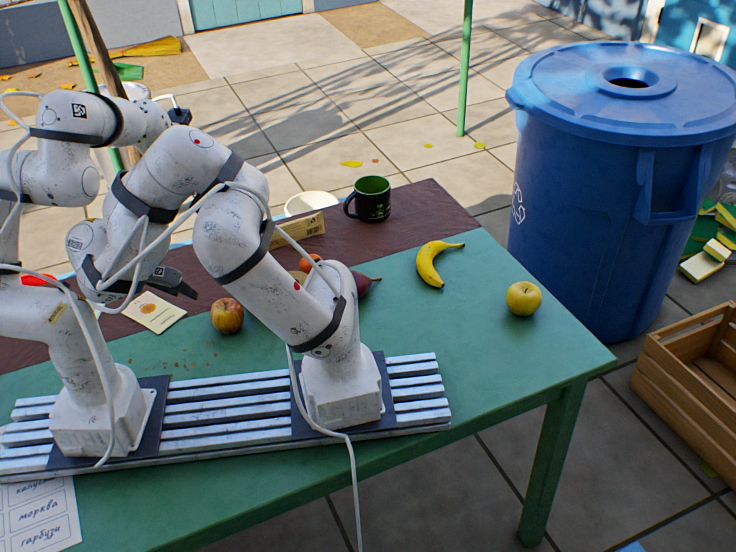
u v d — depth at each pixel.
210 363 1.250
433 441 1.115
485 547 1.705
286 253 1.511
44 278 0.892
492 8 5.093
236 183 0.794
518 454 1.922
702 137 1.667
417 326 1.309
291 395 1.117
